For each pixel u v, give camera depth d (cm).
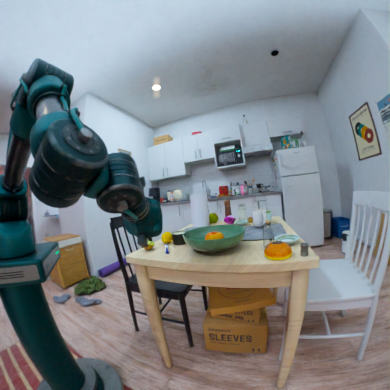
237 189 244.9
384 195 40.0
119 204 20.4
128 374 51.1
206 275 50.8
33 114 17.8
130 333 84.8
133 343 75.5
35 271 31.5
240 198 231.7
